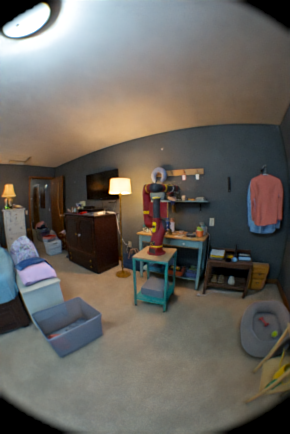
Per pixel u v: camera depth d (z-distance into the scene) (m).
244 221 1.858
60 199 4.039
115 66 0.856
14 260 1.394
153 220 1.622
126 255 2.757
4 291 0.772
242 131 1.721
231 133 1.819
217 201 2.054
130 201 2.853
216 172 2.023
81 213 2.523
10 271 0.937
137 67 0.892
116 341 1.009
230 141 1.849
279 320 0.791
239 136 1.761
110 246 2.665
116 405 0.324
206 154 2.070
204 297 1.677
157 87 1.201
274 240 1.608
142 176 2.680
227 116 1.604
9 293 0.815
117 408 0.297
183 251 2.380
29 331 0.838
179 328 1.178
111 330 1.154
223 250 1.882
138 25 0.400
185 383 0.521
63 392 0.326
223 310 1.343
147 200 1.760
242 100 1.153
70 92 1.122
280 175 1.499
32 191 5.921
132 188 2.810
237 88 0.975
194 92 1.226
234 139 1.811
